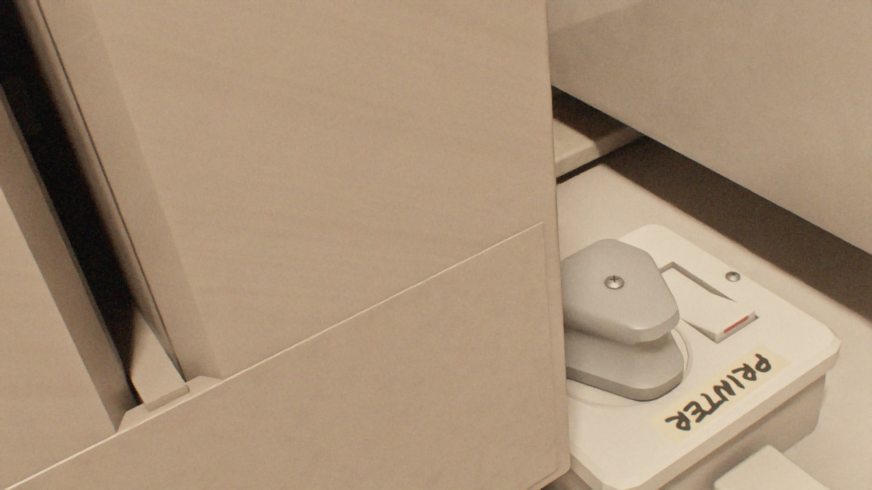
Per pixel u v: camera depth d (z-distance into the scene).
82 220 0.202
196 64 0.135
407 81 0.157
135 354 0.168
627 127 0.455
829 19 0.291
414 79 0.158
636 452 0.265
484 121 0.171
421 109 0.162
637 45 0.371
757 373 0.284
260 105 0.144
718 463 0.286
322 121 0.151
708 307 0.311
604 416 0.277
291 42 0.142
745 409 0.275
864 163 0.302
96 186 0.151
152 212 0.144
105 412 0.153
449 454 0.209
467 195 0.177
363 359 0.181
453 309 0.189
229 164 0.145
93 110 0.134
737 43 0.327
